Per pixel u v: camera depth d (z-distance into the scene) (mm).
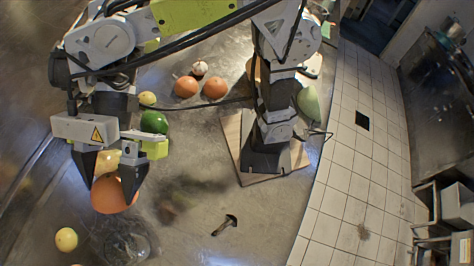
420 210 1342
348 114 1792
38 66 273
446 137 1153
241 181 457
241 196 451
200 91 589
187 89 557
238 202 443
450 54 1324
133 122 513
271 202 450
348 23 2972
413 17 1740
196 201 433
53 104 346
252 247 394
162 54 152
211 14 161
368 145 1638
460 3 1132
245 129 517
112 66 189
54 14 253
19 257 277
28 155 314
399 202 1372
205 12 158
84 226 359
